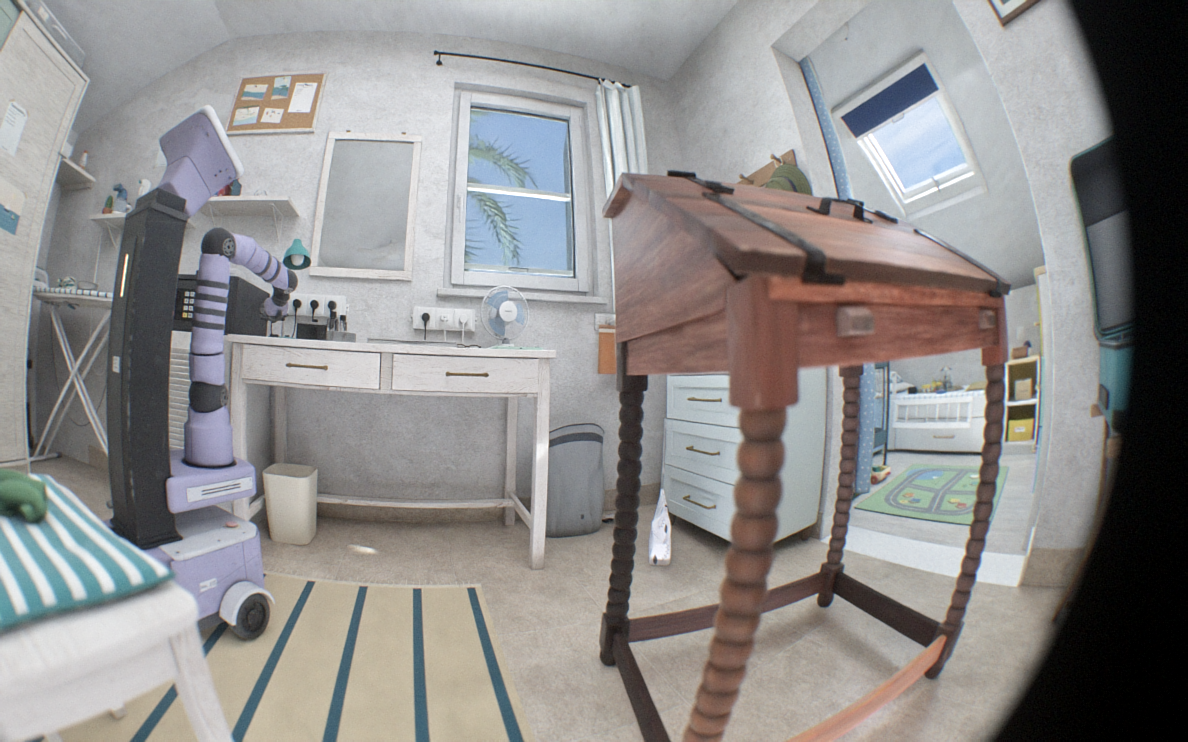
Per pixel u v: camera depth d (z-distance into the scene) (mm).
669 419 1640
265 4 1676
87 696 92
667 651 714
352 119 1925
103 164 1611
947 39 765
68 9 857
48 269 1447
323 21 1899
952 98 962
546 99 2195
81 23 997
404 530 1589
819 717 314
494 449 1820
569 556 1360
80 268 1513
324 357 1234
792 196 639
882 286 313
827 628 571
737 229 374
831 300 318
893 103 1357
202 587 613
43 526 186
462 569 1258
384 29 2028
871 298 312
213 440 825
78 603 143
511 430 1779
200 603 594
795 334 317
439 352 1295
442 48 2079
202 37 1716
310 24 1905
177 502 655
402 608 962
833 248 334
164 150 933
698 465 1397
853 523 1082
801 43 1302
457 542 1500
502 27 2041
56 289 1110
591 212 2136
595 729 497
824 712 319
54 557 158
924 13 800
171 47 1620
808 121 1354
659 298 592
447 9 1902
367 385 1247
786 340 317
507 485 1740
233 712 413
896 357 308
